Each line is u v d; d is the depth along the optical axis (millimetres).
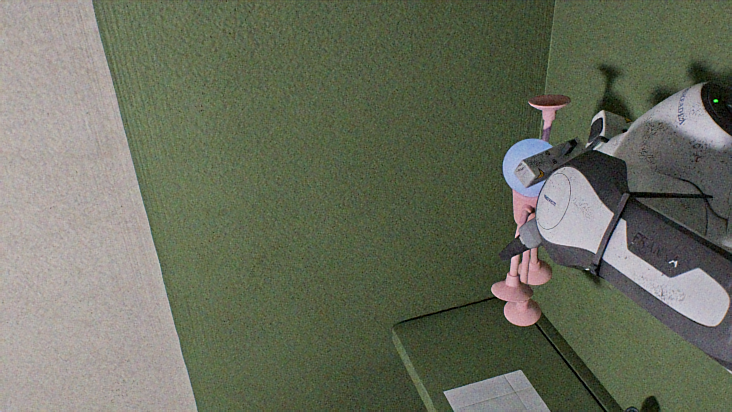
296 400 1365
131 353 1175
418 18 1020
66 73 902
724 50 772
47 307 1076
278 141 1053
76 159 967
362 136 1095
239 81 983
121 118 957
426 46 1048
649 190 524
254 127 1028
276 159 1068
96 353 1152
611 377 1140
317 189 1121
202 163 1032
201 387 1267
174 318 1165
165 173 1021
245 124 1021
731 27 756
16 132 922
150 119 971
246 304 1199
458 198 1225
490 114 1152
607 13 960
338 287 1245
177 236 1084
